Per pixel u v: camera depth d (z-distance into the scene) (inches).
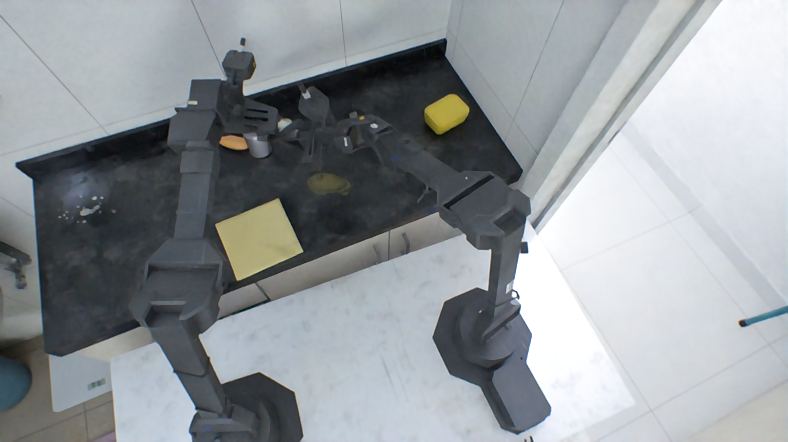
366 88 45.48
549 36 31.50
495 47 38.53
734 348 66.09
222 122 25.37
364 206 38.90
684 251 73.46
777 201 62.63
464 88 45.90
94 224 37.27
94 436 58.02
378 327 36.52
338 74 43.87
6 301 53.72
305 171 40.44
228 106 27.23
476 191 23.94
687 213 76.96
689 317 68.13
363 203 39.04
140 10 31.40
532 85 35.46
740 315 68.54
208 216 23.51
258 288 40.26
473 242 22.97
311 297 37.55
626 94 29.82
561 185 40.85
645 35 24.31
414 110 44.28
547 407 32.05
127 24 31.84
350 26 40.26
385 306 37.38
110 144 39.49
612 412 33.99
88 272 35.27
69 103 35.17
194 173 23.83
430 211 40.05
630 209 76.99
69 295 34.34
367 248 43.09
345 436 32.64
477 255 39.86
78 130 37.61
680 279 71.07
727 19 60.24
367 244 42.21
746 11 57.71
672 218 76.39
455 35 44.59
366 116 31.58
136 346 39.85
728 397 62.77
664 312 68.39
